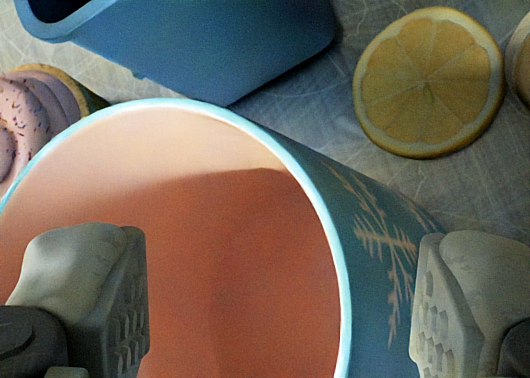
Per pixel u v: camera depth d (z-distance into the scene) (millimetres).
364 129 288
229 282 298
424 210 272
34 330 80
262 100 311
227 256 299
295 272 289
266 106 310
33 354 76
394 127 285
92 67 346
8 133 292
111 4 220
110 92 340
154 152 218
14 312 83
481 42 277
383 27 295
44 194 206
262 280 294
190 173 241
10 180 294
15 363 75
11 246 205
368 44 297
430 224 256
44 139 293
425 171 282
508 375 78
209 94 297
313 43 291
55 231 99
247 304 295
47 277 90
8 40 367
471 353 83
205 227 278
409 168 284
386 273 183
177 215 259
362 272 168
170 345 273
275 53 287
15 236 205
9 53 365
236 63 283
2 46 368
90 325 83
